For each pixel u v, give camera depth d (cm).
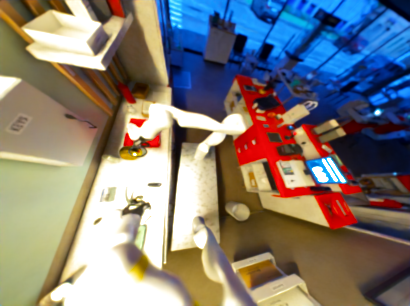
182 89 261.7
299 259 67.0
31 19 40.1
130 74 112.9
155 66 107.2
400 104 479.2
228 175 187.3
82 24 46.0
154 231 65.0
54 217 46.5
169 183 84.1
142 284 18.6
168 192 78.9
